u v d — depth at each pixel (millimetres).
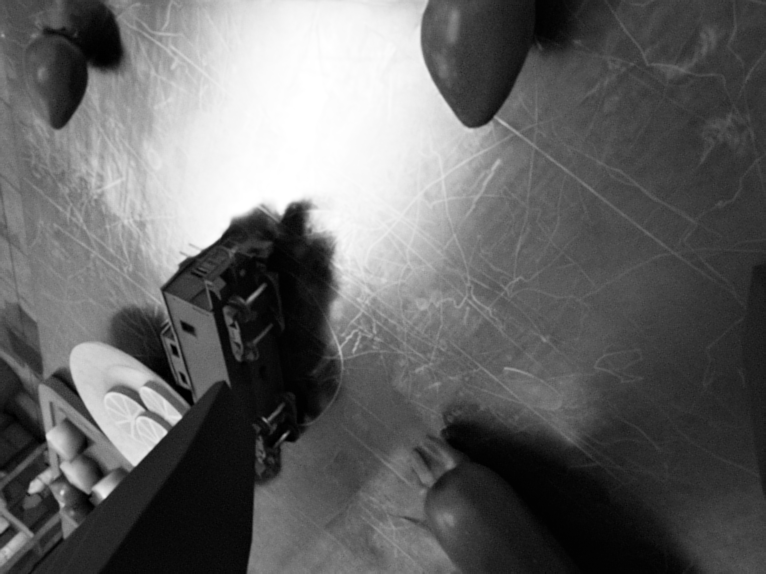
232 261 245
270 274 256
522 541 252
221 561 88
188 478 81
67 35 233
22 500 3854
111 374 419
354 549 403
